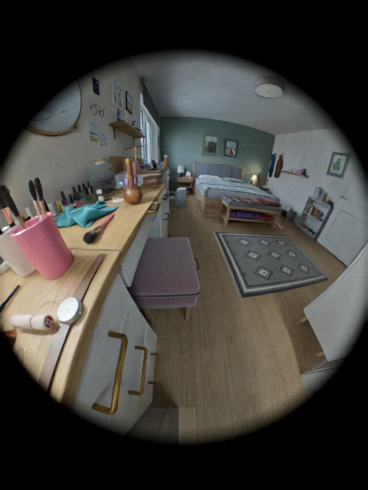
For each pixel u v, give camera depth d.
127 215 0.342
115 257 0.193
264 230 1.915
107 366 0.128
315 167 1.543
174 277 0.513
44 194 0.331
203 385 0.435
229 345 0.621
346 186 0.914
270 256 1.335
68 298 0.111
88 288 0.138
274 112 1.295
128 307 0.253
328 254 1.373
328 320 0.396
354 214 0.883
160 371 0.499
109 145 0.758
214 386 0.426
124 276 0.260
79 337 0.086
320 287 0.883
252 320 0.746
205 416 0.291
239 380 0.435
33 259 0.106
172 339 0.666
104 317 0.155
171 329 0.721
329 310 0.409
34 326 0.066
